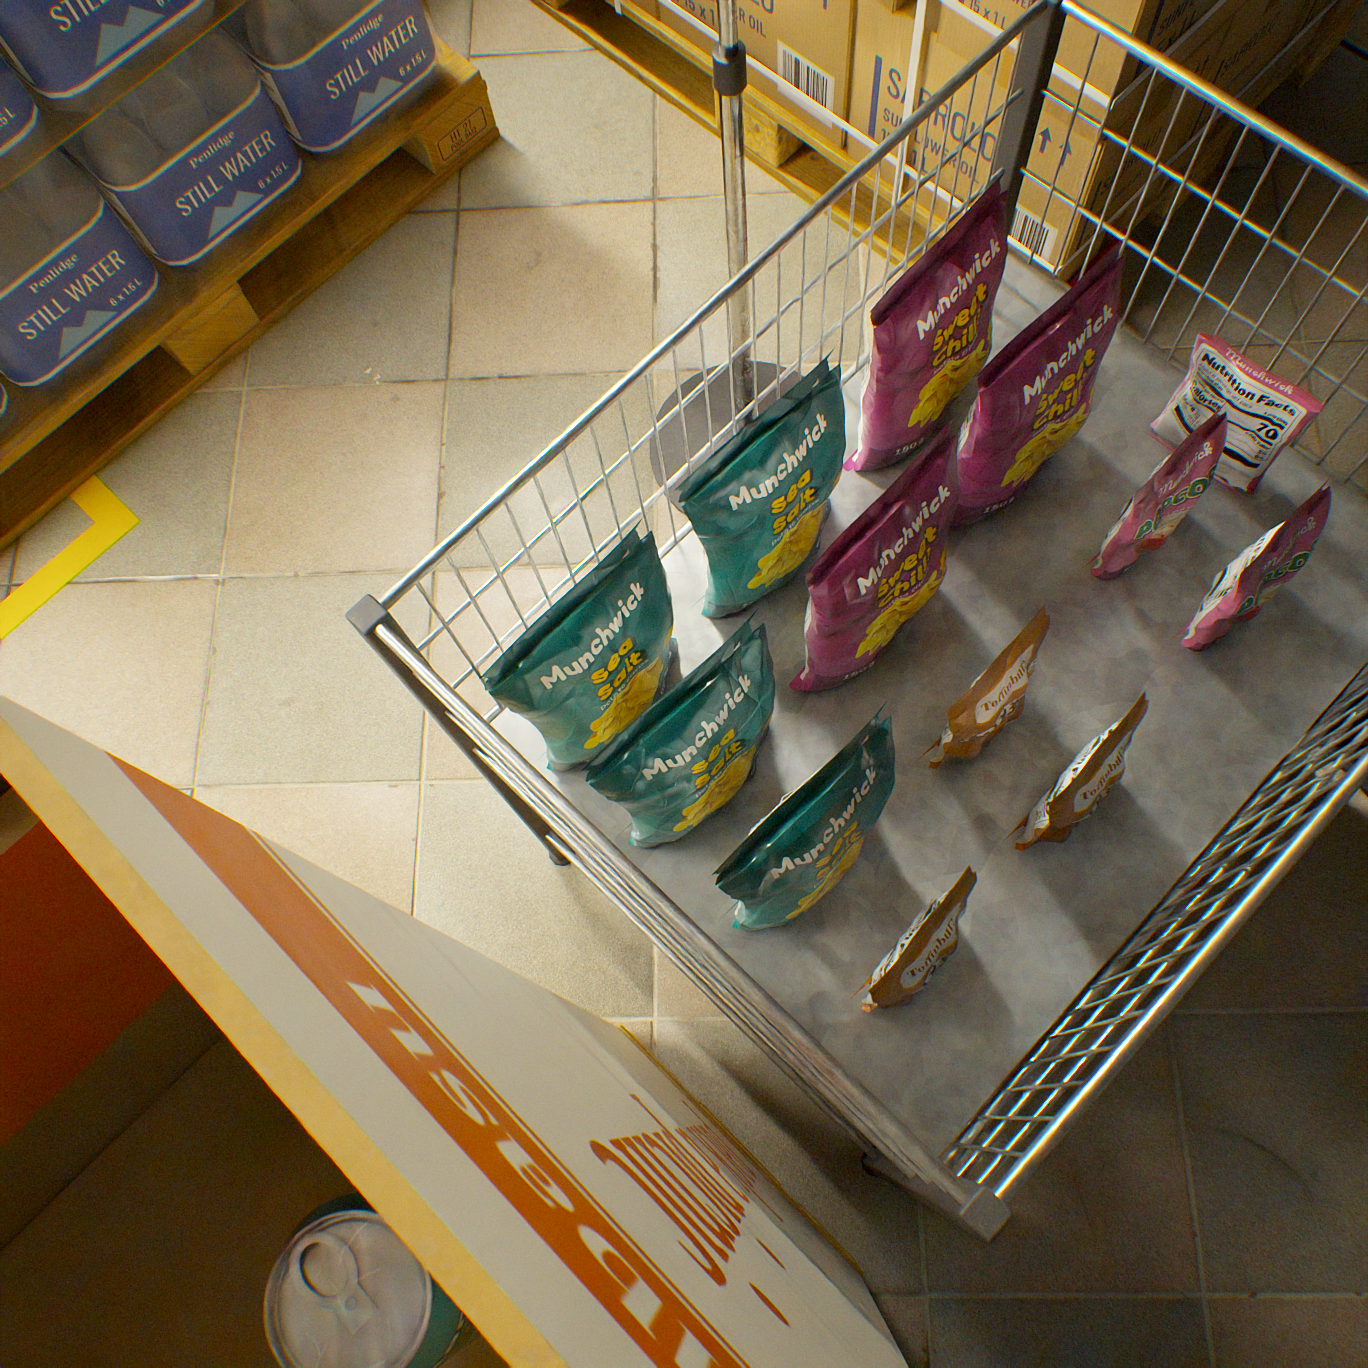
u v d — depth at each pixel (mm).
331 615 1836
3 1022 348
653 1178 573
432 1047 387
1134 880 1084
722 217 2022
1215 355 1087
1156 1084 1552
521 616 1070
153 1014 471
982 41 1491
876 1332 904
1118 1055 757
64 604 1870
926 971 955
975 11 1464
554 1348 236
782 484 1003
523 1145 378
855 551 937
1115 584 1174
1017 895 1086
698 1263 472
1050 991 1058
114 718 1805
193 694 1809
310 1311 395
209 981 262
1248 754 1113
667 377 1930
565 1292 276
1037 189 1624
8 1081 374
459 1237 244
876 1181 1537
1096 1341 1465
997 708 1015
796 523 1079
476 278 2014
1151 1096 1548
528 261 2018
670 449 1877
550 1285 270
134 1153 522
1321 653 1139
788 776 1134
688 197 2041
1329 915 1605
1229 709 1127
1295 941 1597
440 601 1832
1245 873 881
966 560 1192
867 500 1219
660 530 1846
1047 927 1075
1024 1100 935
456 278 2017
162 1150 522
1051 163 1571
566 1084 595
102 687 1822
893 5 1555
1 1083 371
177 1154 521
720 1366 348
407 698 1785
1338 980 1578
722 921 1095
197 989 261
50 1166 495
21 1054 368
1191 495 1092
